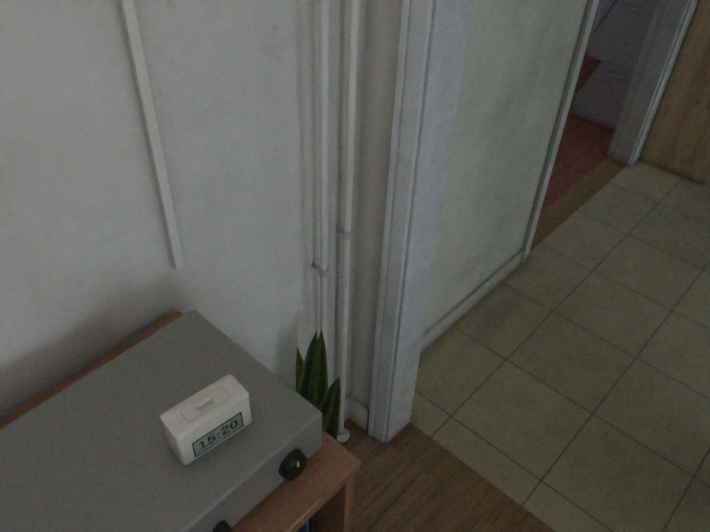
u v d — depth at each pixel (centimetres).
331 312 151.6
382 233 136.8
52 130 78.2
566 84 193.0
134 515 71.9
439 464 175.6
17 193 78.7
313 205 126.0
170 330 93.1
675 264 242.4
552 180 283.4
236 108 98.9
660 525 164.2
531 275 235.4
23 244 82.6
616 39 296.7
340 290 149.9
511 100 170.5
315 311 145.8
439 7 100.4
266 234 119.2
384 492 168.9
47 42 72.8
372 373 164.3
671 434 185.1
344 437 180.4
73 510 72.2
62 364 97.0
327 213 123.7
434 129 117.1
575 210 266.8
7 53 70.2
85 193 85.9
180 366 88.1
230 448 78.7
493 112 165.9
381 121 120.9
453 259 192.2
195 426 74.2
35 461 76.6
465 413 188.5
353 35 105.1
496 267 224.8
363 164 130.3
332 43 108.2
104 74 79.9
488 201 191.3
